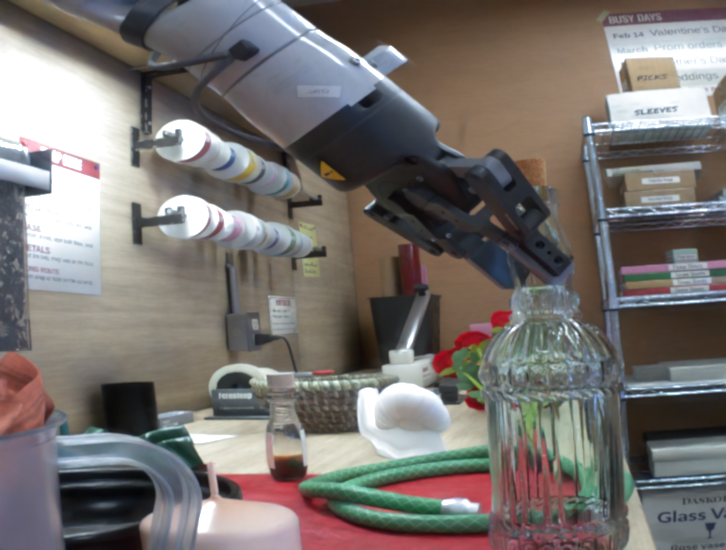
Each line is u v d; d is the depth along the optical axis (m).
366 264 2.767
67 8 0.389
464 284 2.677
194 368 1.515
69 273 1.151
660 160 2.545
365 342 2.744
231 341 1.675
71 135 1.187
